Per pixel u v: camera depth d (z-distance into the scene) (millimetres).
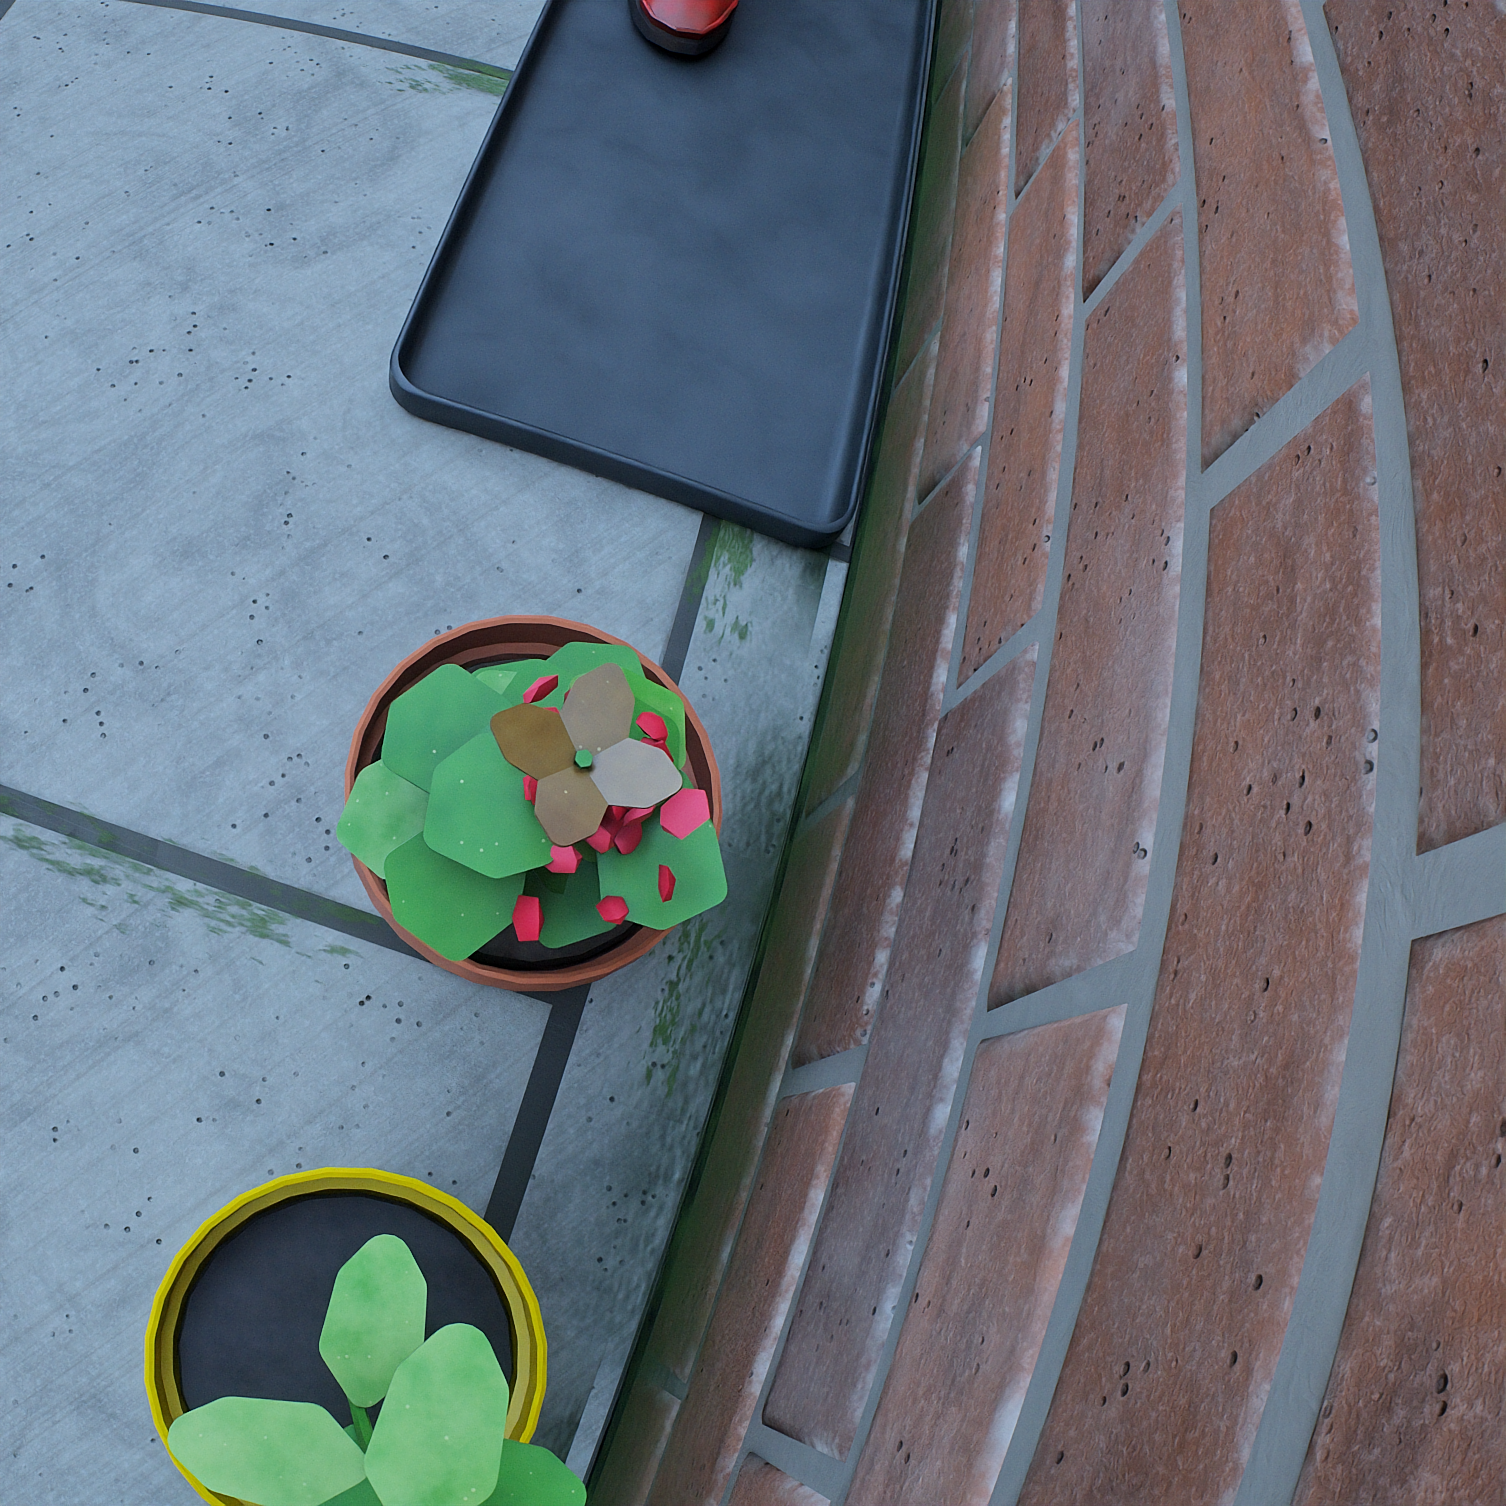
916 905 367
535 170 614
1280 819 193
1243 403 232
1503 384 140
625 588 569
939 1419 243
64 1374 495
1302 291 208
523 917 347
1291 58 213
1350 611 181
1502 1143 117
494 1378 262
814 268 607
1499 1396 101
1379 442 179
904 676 445
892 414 571
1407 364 169
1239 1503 144
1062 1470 193
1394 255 173
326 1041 526
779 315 599
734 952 538
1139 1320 189
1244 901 198
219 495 574
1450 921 141
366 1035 527
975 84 536
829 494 578
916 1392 259
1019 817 317
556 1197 516
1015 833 317
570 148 618
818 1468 299
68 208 608
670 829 319
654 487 568
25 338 590
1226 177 249
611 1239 513
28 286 597
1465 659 146
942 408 482
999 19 507
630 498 579
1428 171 160
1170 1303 182
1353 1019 159
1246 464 231
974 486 425
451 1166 518
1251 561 221
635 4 628
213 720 552
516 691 384
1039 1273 228
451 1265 421
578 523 575
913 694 429
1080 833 274
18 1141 514
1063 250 369
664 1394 450
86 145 617
